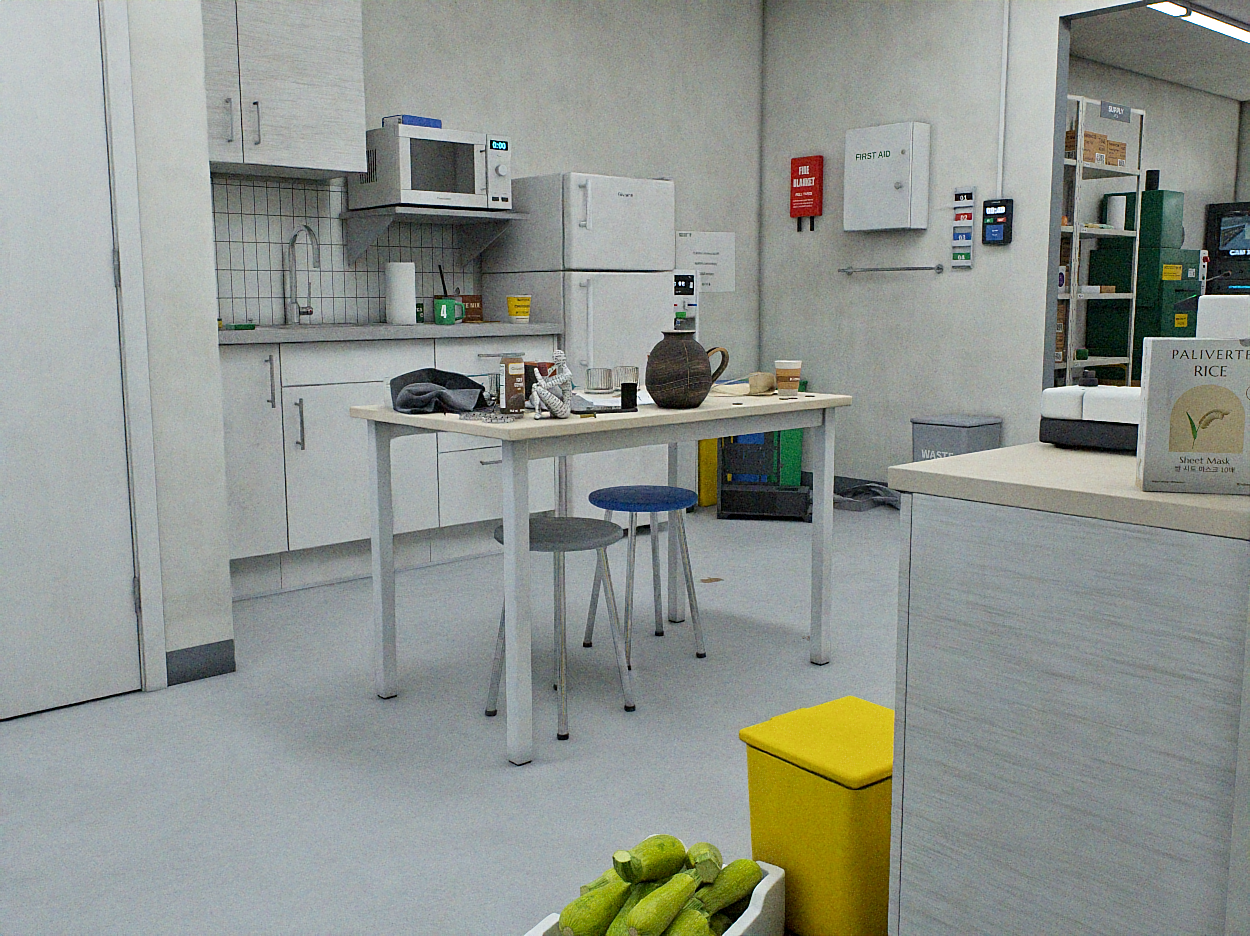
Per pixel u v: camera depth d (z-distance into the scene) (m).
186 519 2.931
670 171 5.538
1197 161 9.342
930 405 5.325
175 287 2.855
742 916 1.670
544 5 4.957
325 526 3.896
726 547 4.550
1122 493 1.325
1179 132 9.077
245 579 3.795
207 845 2.084
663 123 5.477
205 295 2.906
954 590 1.484
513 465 2.340
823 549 3.038
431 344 4.100
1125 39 7.401
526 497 2.369
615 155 5.302
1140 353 8.084
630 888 1.670
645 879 1.637
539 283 4.555
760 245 6.003
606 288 4.522
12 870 1.996
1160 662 1.293
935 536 1.498
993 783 1.468
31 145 2.615
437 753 2.501
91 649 2.813
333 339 3.803
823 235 5.693
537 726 2.656
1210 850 1.271
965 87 5.041
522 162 4.963
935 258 5.233
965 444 4.867
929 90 5.176
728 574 4.106
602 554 2.692
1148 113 8.702
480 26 4.757
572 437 2.447
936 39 5.125
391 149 4.139
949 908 1.536
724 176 5.783
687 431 2.673
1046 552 1.384
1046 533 1.381
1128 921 1.350
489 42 4.793
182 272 2.863
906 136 5.113
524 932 1.794
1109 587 1.329
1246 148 9.798
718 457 5.092
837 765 1.680
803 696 2.848
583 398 2.763
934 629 1.513
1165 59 8.033
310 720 2.701
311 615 3.598
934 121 5.171
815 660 3.092
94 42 2.681
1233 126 9.733
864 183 5.303
